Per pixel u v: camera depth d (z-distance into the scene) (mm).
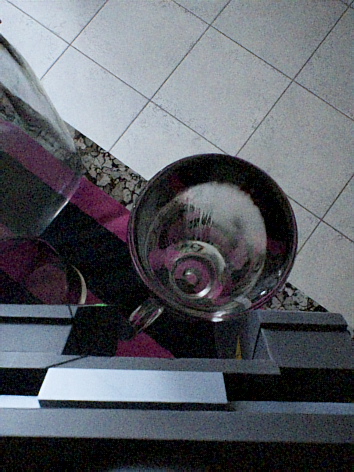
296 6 1294
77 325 95
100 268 257
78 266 258
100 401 68
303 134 1232
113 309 157
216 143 1230
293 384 84
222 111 1245
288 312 95
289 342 88
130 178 267
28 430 62
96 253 259
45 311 92
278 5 1296
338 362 82
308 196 1204
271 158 1222
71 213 263
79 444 62
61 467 67
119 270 257
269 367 76
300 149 1226
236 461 66
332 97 1249
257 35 1281
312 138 1230
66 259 258
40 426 62
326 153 1223
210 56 1272
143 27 1289
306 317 93
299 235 1187
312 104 1246
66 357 77
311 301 254
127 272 257
